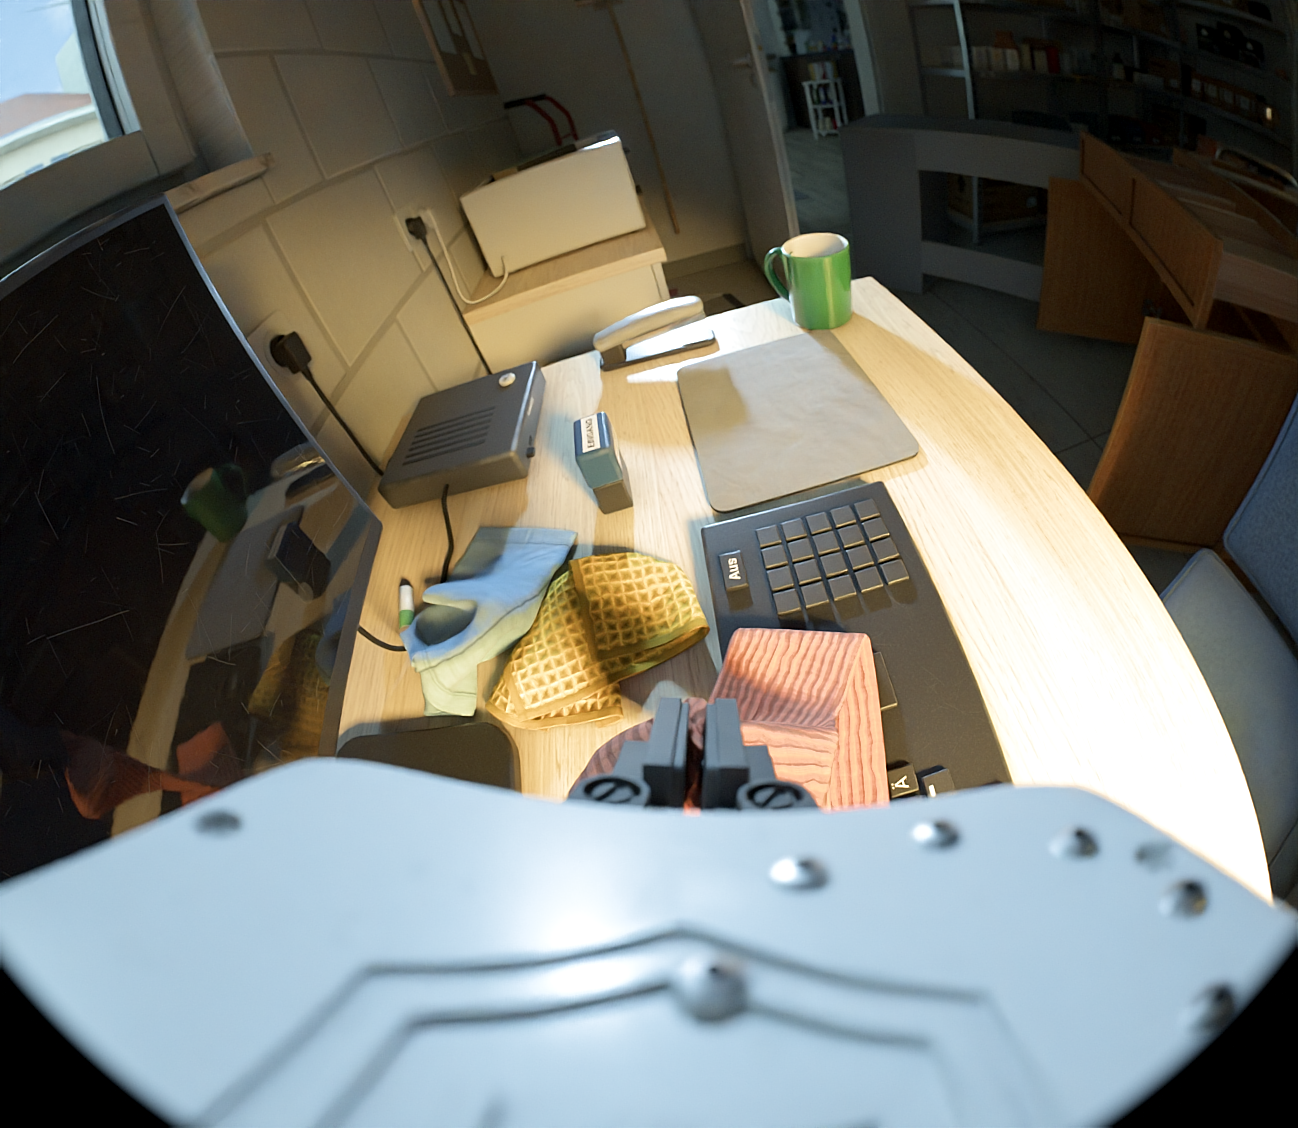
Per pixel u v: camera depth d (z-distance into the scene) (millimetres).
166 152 336
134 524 150
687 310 575
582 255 1095
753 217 2229
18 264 170
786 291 604
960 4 1341
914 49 1845
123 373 157
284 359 462
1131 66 1599
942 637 259
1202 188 661
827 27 4923
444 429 557
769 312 629
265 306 462
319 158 589
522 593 358
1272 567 275
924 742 218
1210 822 92
